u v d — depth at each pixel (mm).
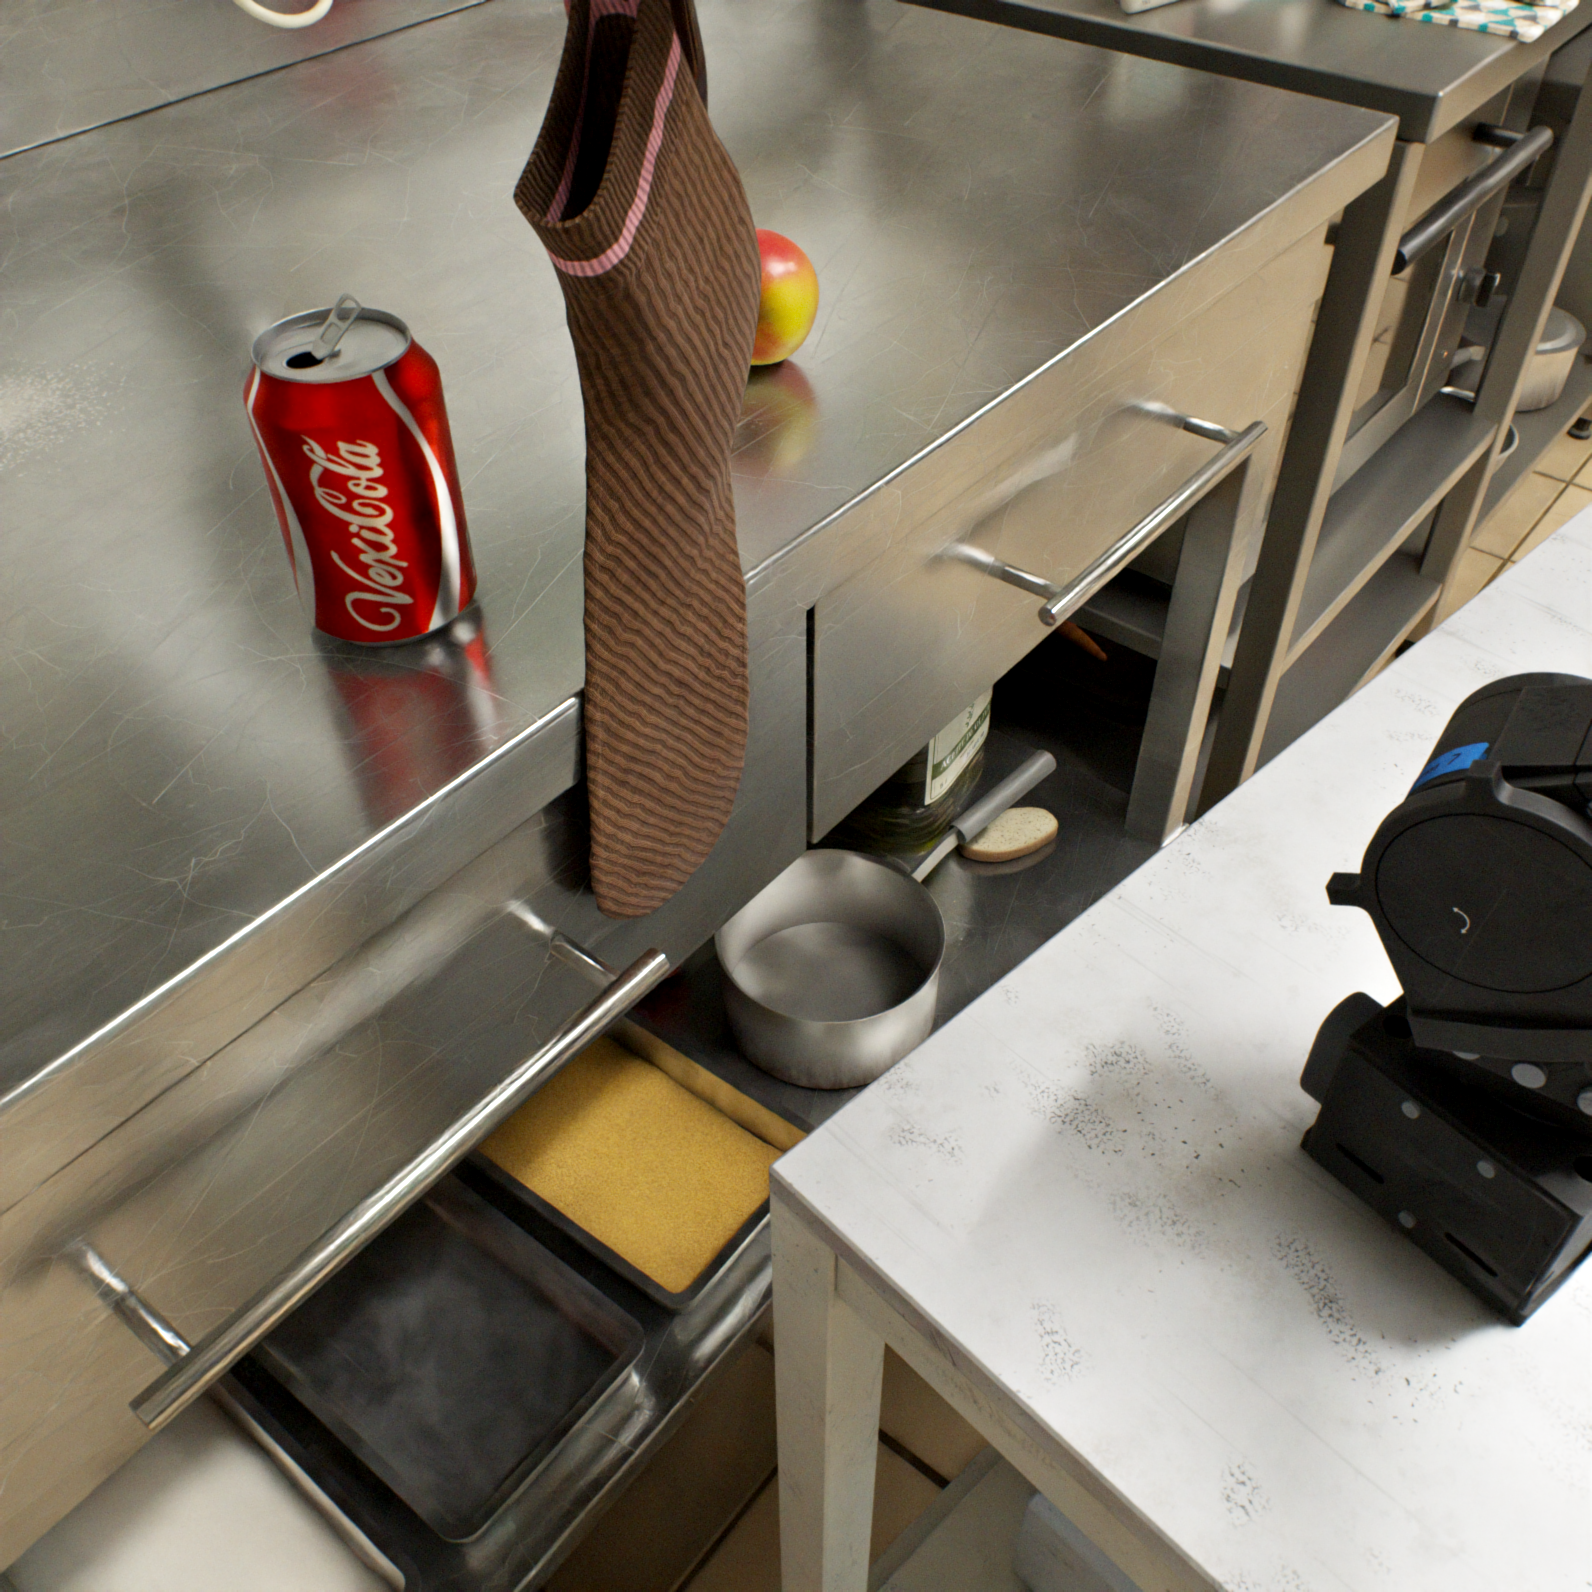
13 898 470
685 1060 1154
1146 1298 505
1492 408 1662
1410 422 1669
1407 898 447
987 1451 983
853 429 676
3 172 901
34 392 705
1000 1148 548
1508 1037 450
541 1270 1033
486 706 537
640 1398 997
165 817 496
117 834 491
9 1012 437
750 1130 1142
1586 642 764
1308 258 958
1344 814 674
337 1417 948
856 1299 545
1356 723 719
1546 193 1555
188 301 774
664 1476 1177
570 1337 1025
